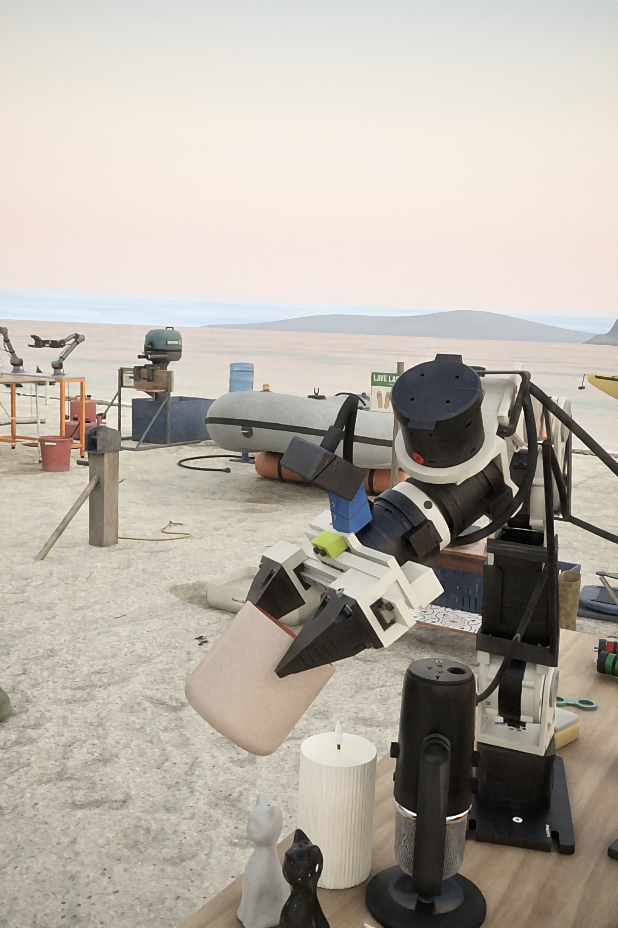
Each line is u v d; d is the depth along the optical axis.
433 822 0.799
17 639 3.645
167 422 9.566
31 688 3.167
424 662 0.836
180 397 10.625
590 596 4.339
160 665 3.431
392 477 4.056
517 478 0.913
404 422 0.614
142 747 2.760
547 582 0.942
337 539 0.640
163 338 9.695
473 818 0.989
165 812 2.397
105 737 2.816
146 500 6.640
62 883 2.076
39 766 2.616
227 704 0.603
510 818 0.992
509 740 1.011
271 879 0.805
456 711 0.795
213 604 4.155
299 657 0.588
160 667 3.411
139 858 2.186
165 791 2.505
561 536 6.005
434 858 0.804
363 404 8.790
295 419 6.258
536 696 0.975
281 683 0.607
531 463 0.654
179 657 3.522
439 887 0.810
